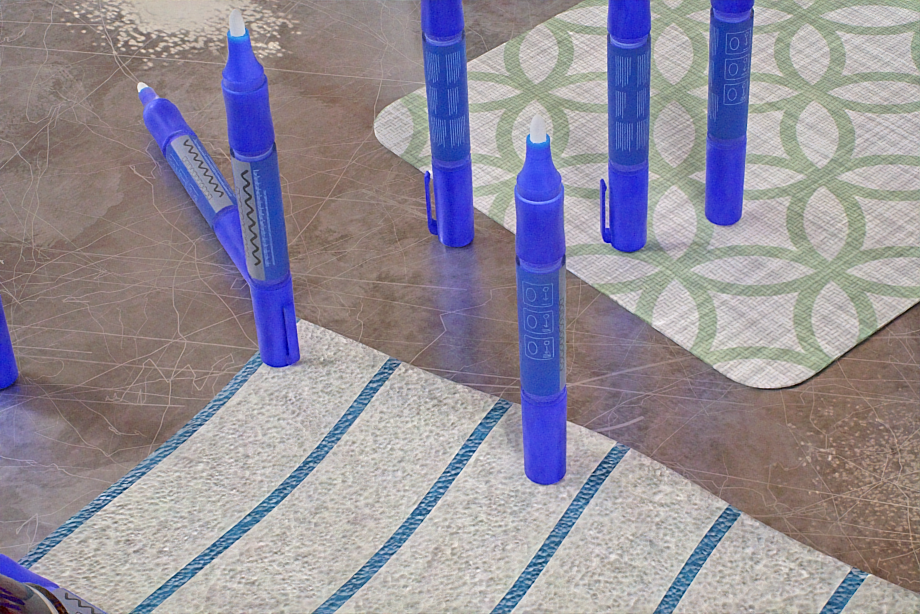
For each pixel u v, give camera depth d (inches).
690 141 36.10
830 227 34.15
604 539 29.23
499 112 37.02
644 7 30.92
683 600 28.32
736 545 29.00
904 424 30.72
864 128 36.14
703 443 30.62
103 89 38.29
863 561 28.74
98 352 32.80
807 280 33.17
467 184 33.58
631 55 31.35
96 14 40.19
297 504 30.04
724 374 31.66
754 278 33.27
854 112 36.51
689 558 28.87
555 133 36.47
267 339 31.83
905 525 29.21
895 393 31.22
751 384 31.43
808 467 30.15
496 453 30.61
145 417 31.62
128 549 29.52
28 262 34.58
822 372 31.65
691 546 29.03
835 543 29.02
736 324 32.46
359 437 31.02
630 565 28.84
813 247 33.78
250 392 31.84
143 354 32.71
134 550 29.50
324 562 29.17
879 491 29.72
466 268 33.91
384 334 32.79
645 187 33.16
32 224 35.35
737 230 34.20
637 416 31.12
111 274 34.24
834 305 32.69
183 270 34.23
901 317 32.50
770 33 38.49
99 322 33.34
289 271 31.37
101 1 40.57
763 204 34.69
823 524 29.30
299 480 30.40
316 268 34.10
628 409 31.24
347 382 31.91
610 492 29.89
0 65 39.06
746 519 29.36
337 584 28.85
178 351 32.72
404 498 30.03
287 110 37.51
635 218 33.42
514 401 31.49
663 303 32.92
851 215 34.35
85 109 37.84
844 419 30.86
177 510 30.05
